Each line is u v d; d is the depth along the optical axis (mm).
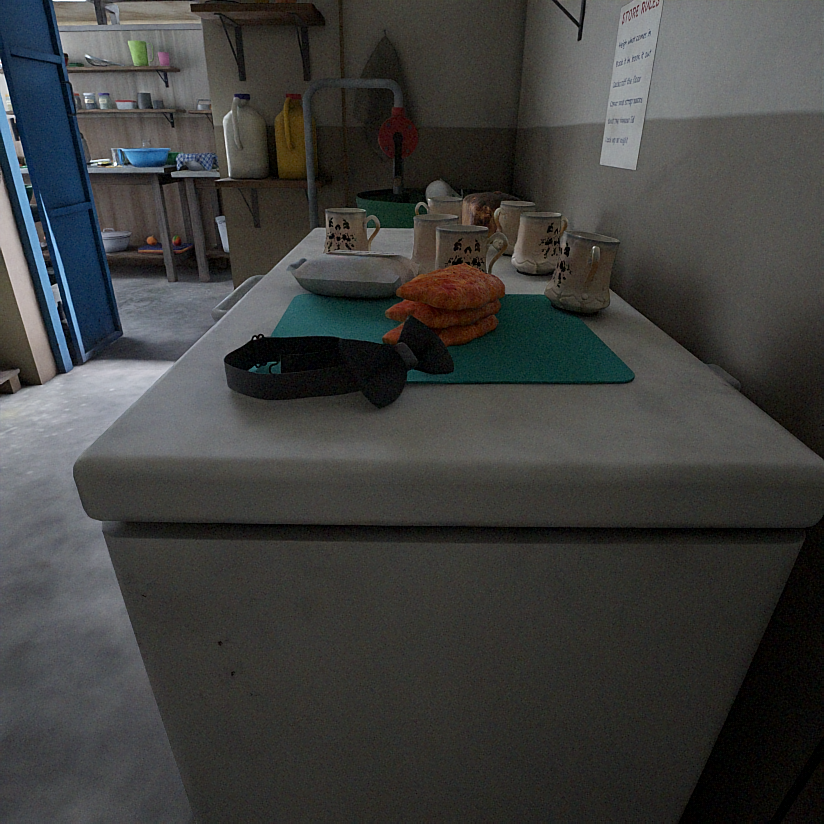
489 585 430
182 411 456
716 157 707
